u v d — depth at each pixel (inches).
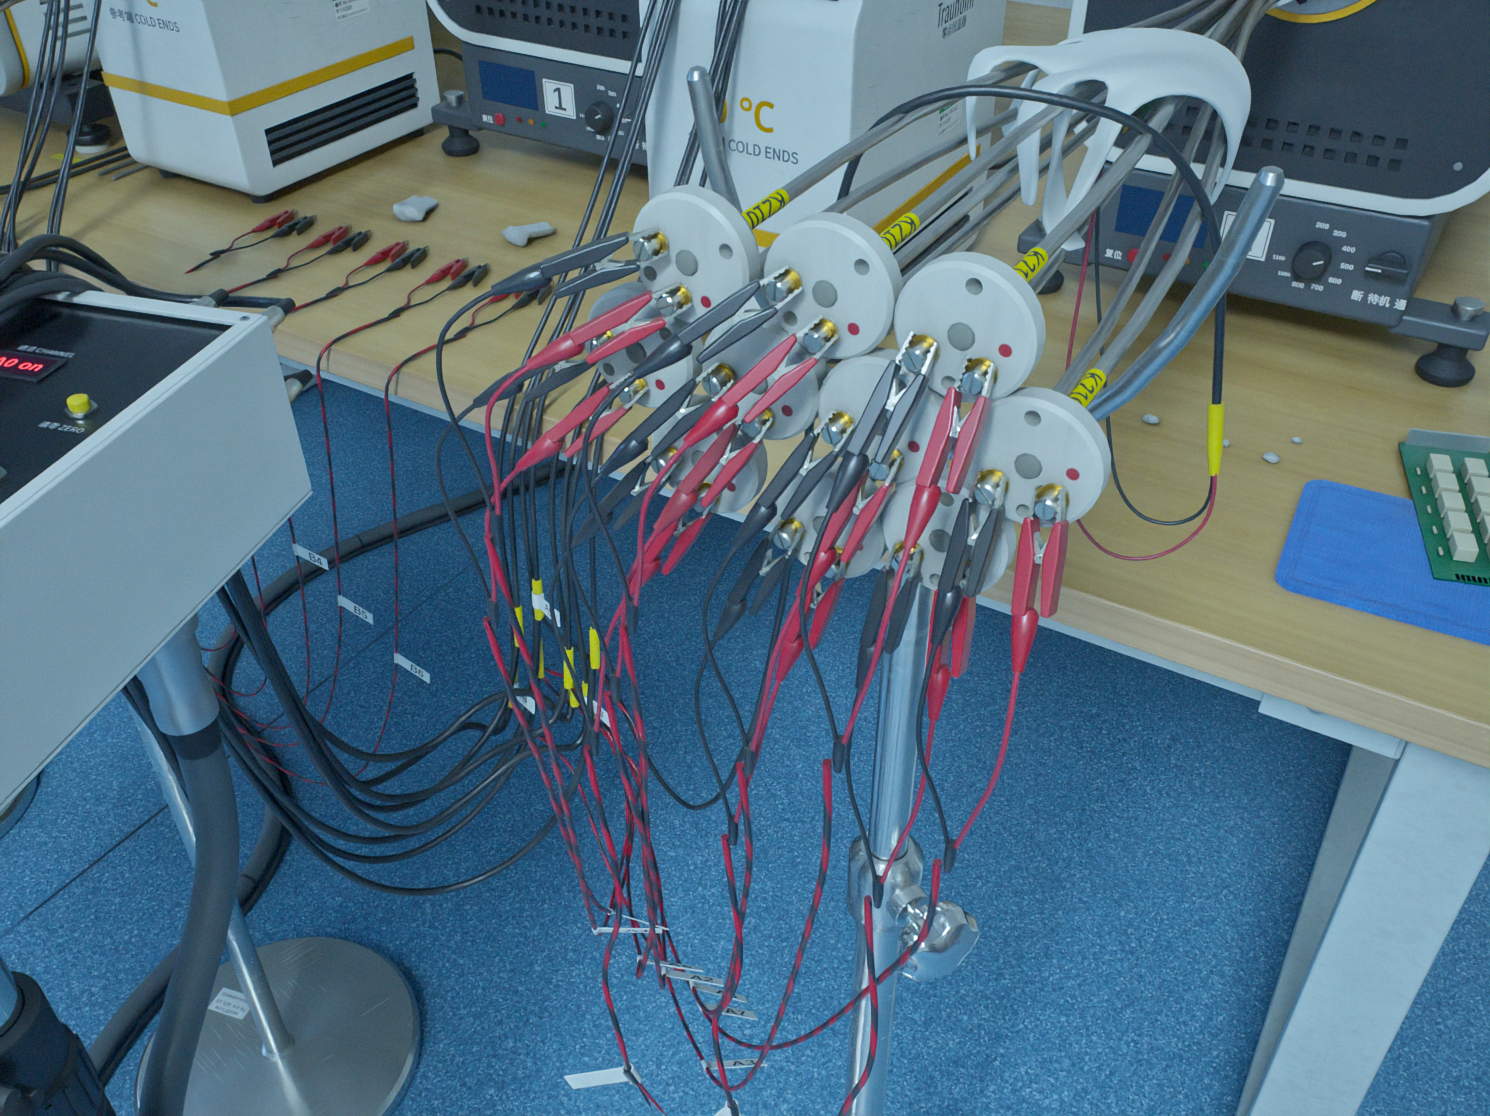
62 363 24.92
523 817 67.30
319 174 55.70
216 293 29.34
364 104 55.69
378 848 65.78
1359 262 39.70
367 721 73.03
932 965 25.26
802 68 36.33
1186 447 38.03
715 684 75.17
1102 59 22.76
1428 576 32.89
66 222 51.70
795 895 63.20
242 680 75.84
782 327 16.37
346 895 63.49
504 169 56.07
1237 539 34.43
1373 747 32.98
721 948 60.83
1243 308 45.02
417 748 41.75
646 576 19.03
